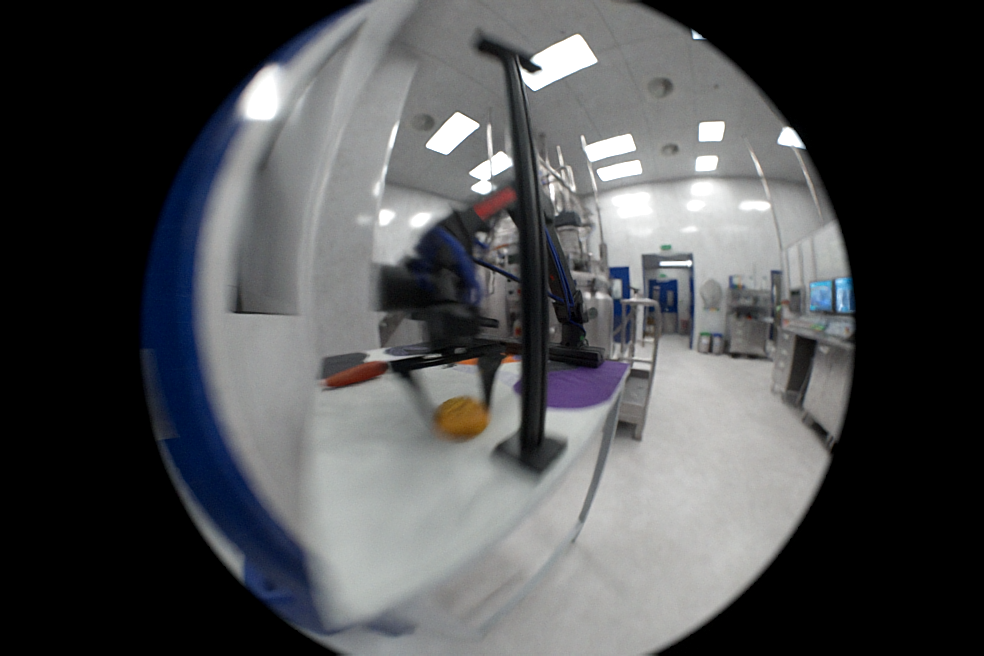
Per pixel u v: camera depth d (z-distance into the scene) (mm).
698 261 3212
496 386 384
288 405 350
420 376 444
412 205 4585
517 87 124
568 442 200
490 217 289
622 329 1444
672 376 2317
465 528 100
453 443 208
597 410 262
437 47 795
